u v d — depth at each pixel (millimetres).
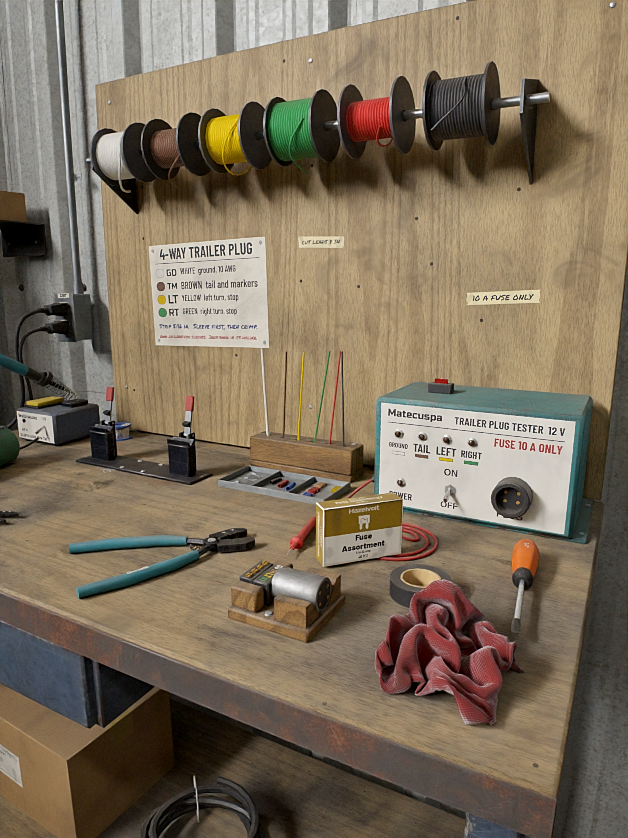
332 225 997
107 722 613
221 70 1040
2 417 1613
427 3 902
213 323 1153
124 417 1320
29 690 645
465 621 515
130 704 641
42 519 817
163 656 521
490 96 747
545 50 798
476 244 893
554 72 799
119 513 841
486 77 721
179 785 1163
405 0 916
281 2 1013
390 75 904
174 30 1125
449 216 904
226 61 1032
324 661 508
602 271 819
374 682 480
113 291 1263
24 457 1116
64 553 713
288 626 540
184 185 1124
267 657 513
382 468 840
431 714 443
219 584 640
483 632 501
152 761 1152
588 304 836
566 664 501
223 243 1107
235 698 487
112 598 610
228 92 1042
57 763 985
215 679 494
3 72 1366
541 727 428
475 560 697
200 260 1139
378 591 626
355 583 643
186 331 1189
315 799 1132
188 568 677
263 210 1054
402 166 923
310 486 952
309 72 964
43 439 1196
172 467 998
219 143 930
